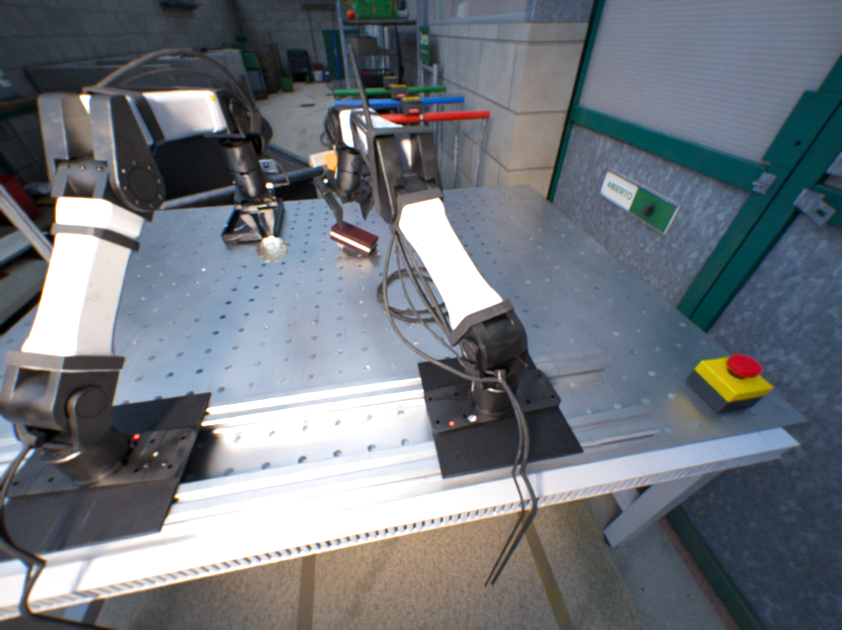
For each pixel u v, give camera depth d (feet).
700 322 2.805
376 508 1.442
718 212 2.612
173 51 1.443
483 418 1.550
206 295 2.594
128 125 1.260
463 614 2.934
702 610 2.945
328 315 2.401
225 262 2.960
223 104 1.765
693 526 3.191
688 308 2.897
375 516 1.418
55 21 10.519
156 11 16.348
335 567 3.196
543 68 3.741
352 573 3.160
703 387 1.819
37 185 8.109
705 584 3.081
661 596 3.018
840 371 2.032
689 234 2.868
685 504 3.261
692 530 3.166
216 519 1.375
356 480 1.393
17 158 8.796
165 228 3.476
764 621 2.667
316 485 1.379
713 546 3.022
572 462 1.577
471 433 1.529
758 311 2.425
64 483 1.344
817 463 2.200
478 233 3.339
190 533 1.368
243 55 23.460
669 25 2.820
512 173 4.463
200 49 15.928
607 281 2.692
